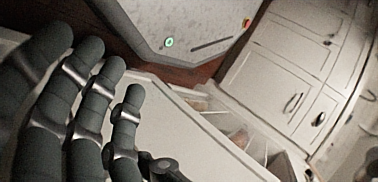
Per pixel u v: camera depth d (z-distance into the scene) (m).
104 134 0.146
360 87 0.565
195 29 0.313
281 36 0.885
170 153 0.188
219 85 1.044
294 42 0.837
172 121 0.298
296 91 0.795
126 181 0.065
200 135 0.313
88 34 0.373
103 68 0.090
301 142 0.722
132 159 0.082
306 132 0.724
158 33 0.251
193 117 0.366
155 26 0.238
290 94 0.811
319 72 0.730
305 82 0.774
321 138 0.665
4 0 0.161
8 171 0.051
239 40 1.105
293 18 0.847
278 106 0.837
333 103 0.667
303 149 0.722
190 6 0.265
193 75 0.928
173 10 0.244
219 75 1.142
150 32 0.238
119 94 0.248
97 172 0.055
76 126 0.066
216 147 0.301
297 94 0.789
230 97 1.012
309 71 0.763
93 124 0.074
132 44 0.232
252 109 0.907
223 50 0.459
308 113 0.732
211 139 0.325
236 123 0.839
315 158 0.641
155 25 0.237
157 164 0.089
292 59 0.826
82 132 0.067
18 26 0.214
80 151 0.057
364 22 0.581
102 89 0.087
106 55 0.455
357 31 0.615
